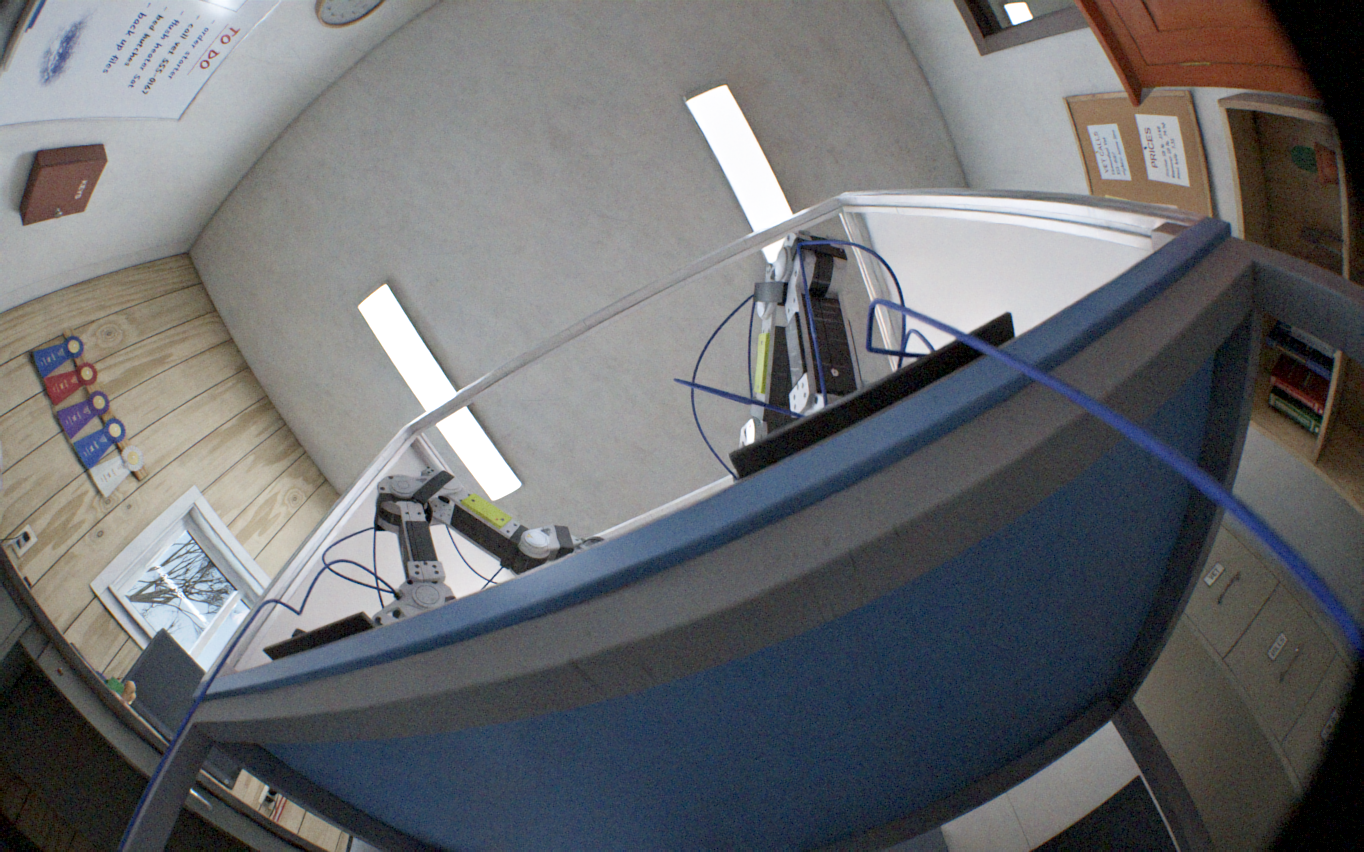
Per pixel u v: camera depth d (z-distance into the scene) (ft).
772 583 0.684
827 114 5.239
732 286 6.375
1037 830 2.311
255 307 6.244
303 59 3.777
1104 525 0.867
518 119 5.316
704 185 5.765
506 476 7.427
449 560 3.966
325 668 1.043
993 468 0.603
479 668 0.832
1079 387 0.593
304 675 1.073
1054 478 0.609
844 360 1.579
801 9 4.515
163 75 2.068
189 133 3.267
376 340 6.618
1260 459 1.620
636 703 1.048
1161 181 2.014
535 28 4.713
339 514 2.871
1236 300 0.420
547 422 7.257
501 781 1.307
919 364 0.862
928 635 0.983
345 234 5.868
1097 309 0.653
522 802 1.401
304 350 6.630
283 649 1.299
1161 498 0.846
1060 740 1.552
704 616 0.703
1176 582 0.960
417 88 4.994
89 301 3.453
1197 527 0.825
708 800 1.384
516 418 7.222
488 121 5.304
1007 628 1.013
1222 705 1.014
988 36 3.116
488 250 6.110
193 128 3.256
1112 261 1.098
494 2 4.475
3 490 1.719
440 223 5.906
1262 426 1.268
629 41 4.849
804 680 1.027
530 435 7.350
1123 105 1.968
